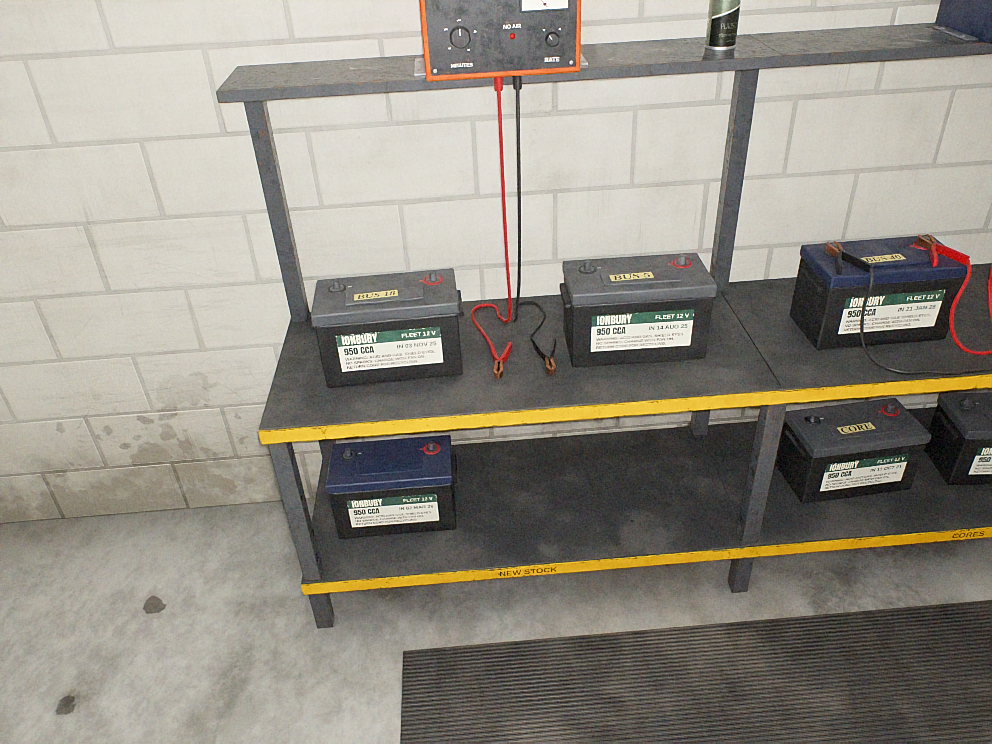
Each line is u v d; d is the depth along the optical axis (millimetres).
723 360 1891
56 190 1948
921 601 2148
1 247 2023
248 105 1804
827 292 1825
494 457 2421
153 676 2059
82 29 1747
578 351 1866
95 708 1989
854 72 1920
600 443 2454
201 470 2489
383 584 2058
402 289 1820
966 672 1959
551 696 1955
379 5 1761
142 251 2055
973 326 1967
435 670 2031
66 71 1795
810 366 1854
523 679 1998
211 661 2089
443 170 1989
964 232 2194
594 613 2163
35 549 2457
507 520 2196
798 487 2201
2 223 1988
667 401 1777
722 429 2484
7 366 2226
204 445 2432
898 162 2061
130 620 2213
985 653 2001
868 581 2212
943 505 2170
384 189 2005
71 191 1952
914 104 1976
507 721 1905
